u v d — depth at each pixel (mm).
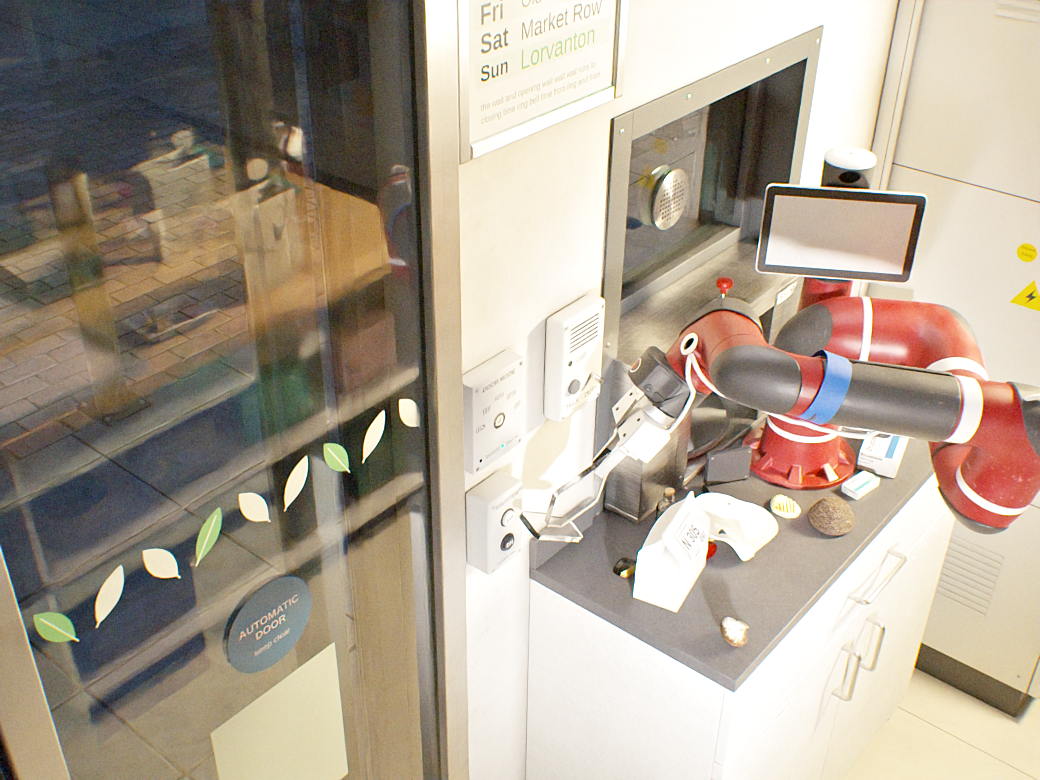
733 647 1827
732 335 1534
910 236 1944
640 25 1657
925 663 3009
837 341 1944
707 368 1557
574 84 1573
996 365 2526
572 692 2060
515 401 1699
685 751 1924
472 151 1453
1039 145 2275
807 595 1926
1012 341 2479
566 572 1969
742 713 1852
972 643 2875
